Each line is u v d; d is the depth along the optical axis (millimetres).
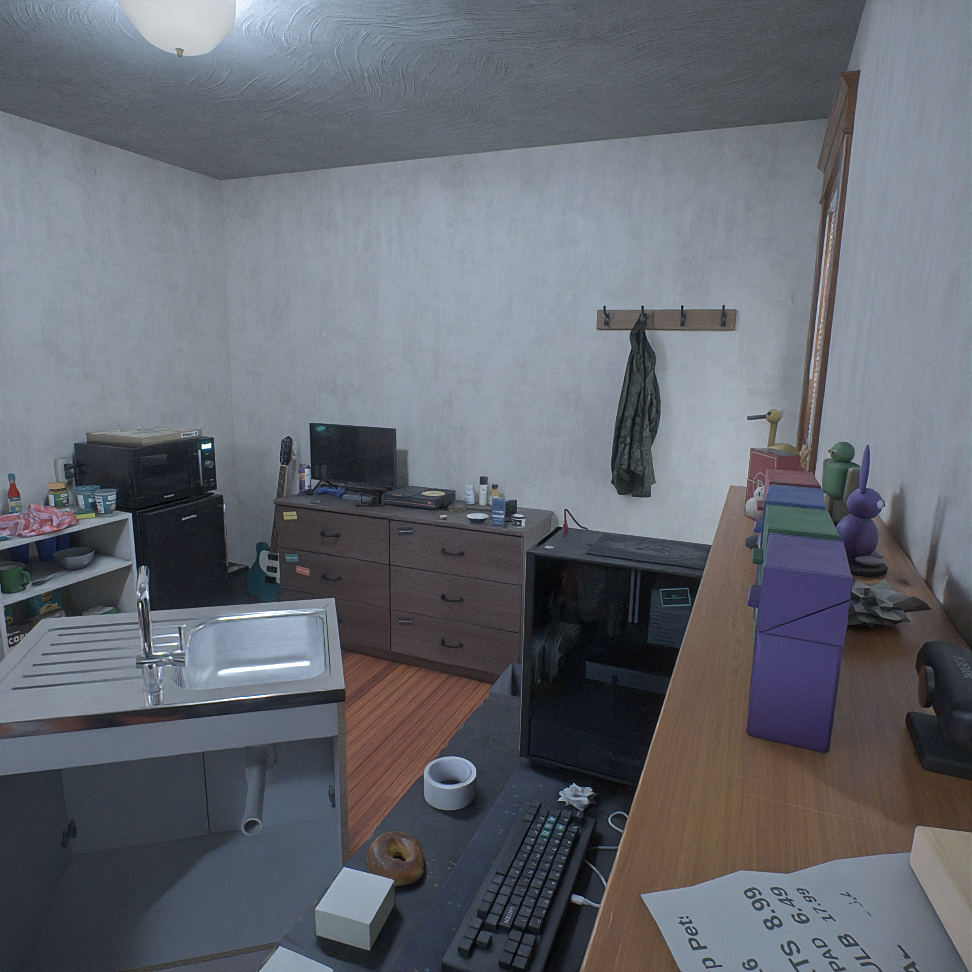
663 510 3179
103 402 3290
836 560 360
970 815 304
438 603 3208
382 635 3371
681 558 1241
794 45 2033
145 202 3400
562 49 2101
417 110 2668
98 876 1848
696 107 2570
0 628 2466
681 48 2075
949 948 230
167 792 1966
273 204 3732
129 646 1677
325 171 3569
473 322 3389
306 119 2794
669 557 1245
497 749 1418
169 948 1631
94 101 2612
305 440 3926
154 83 2426
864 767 339
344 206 3561
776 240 2797
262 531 4177
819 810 306
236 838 2009
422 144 3111
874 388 1044
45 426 3031
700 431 3051
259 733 1439
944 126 731
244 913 1740
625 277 3062
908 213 896
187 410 3780
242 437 4109
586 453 3278
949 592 554
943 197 707
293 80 2385
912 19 1000
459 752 1405
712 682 426
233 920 1718
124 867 1884
